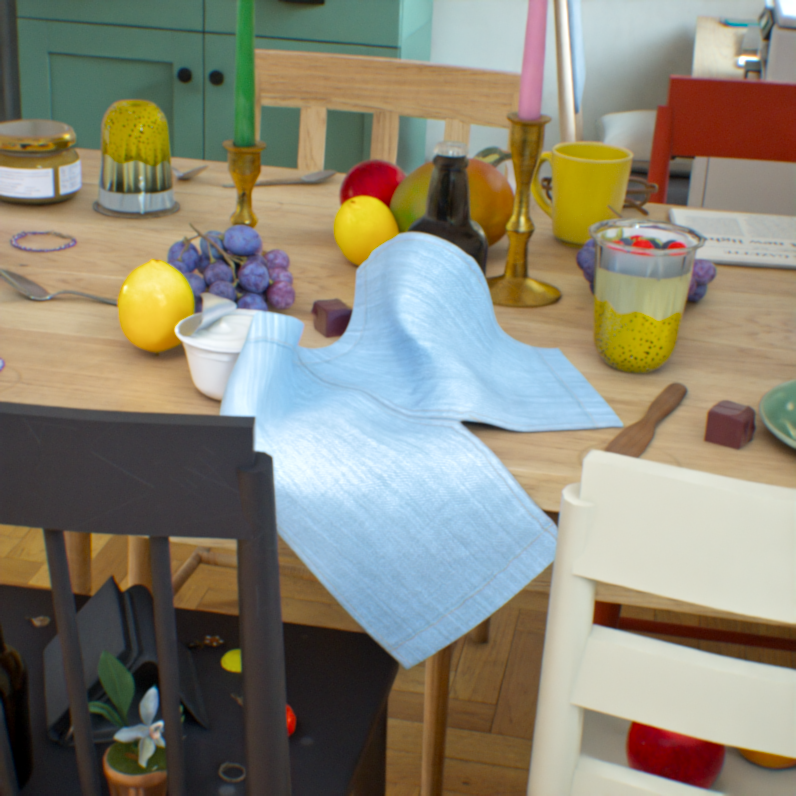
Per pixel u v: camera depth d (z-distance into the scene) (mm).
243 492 860
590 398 1185
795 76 2310
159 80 3353
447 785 1938
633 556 836
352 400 1139
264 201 1701
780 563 806
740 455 1102
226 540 1187
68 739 1215
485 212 1477
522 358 1251
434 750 1837
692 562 823
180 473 858
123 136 1584
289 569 2045
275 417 1108
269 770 966
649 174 1942
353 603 1104
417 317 1163
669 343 1234
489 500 1064
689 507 813
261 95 2033
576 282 1474
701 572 823
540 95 1355
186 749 1226
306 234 1585
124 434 848
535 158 1372
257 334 1091
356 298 1290
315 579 2040
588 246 1441
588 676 893
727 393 1217
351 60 2006
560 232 1583
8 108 3774
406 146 3437
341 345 1266
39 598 1437
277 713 946
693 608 1130
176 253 1321
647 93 3570
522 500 1064
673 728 882
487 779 1953
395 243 1215
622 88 3577
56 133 1619
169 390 1165
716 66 2783
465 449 1072
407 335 1157
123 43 3330
